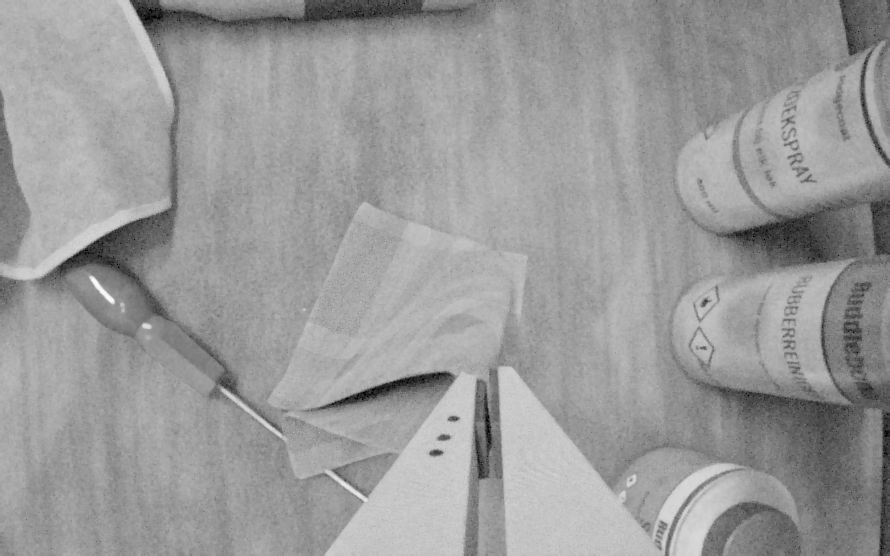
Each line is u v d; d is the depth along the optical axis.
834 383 0.234
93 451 0.281
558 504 0.080
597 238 0.344
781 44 0.384
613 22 0.357
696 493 0.270
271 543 0.296
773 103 0.278
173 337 0.276
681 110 0.362
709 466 0.290
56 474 0.276
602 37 0.355
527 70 0.343
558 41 0.348
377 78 0.325
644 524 0.291
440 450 0.101
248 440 0.298
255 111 0.310
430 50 0.332
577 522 0.075
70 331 0.283
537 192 0.339
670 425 0.346
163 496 0.287
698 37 0.369
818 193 0.262
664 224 0.354
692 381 0.351
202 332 0.297
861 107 0.219
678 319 0.342
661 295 0.350
